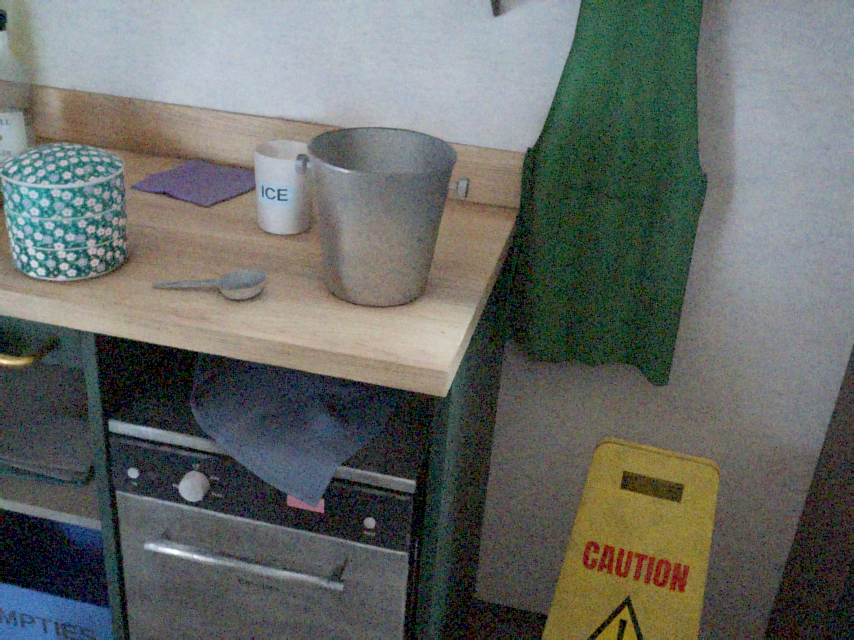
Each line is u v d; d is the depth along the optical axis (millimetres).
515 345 1856
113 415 1424
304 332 1268
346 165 1399
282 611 1497
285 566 1395
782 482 1852
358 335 1271
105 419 1436
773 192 1619
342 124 1741
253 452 1371
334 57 1691
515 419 1928
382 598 1438
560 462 1948
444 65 1653
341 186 1253
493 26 1606
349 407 1483
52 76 1833
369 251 1293
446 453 1319
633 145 1558
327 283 1376
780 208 1628
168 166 1786
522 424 1929
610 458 1643
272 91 1745
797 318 1704
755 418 1807
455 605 1776
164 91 1793
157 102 1792
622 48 1511
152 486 1440
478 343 1458
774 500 1873
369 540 1389
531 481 1984
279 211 1523
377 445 1403
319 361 1246
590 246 1661
